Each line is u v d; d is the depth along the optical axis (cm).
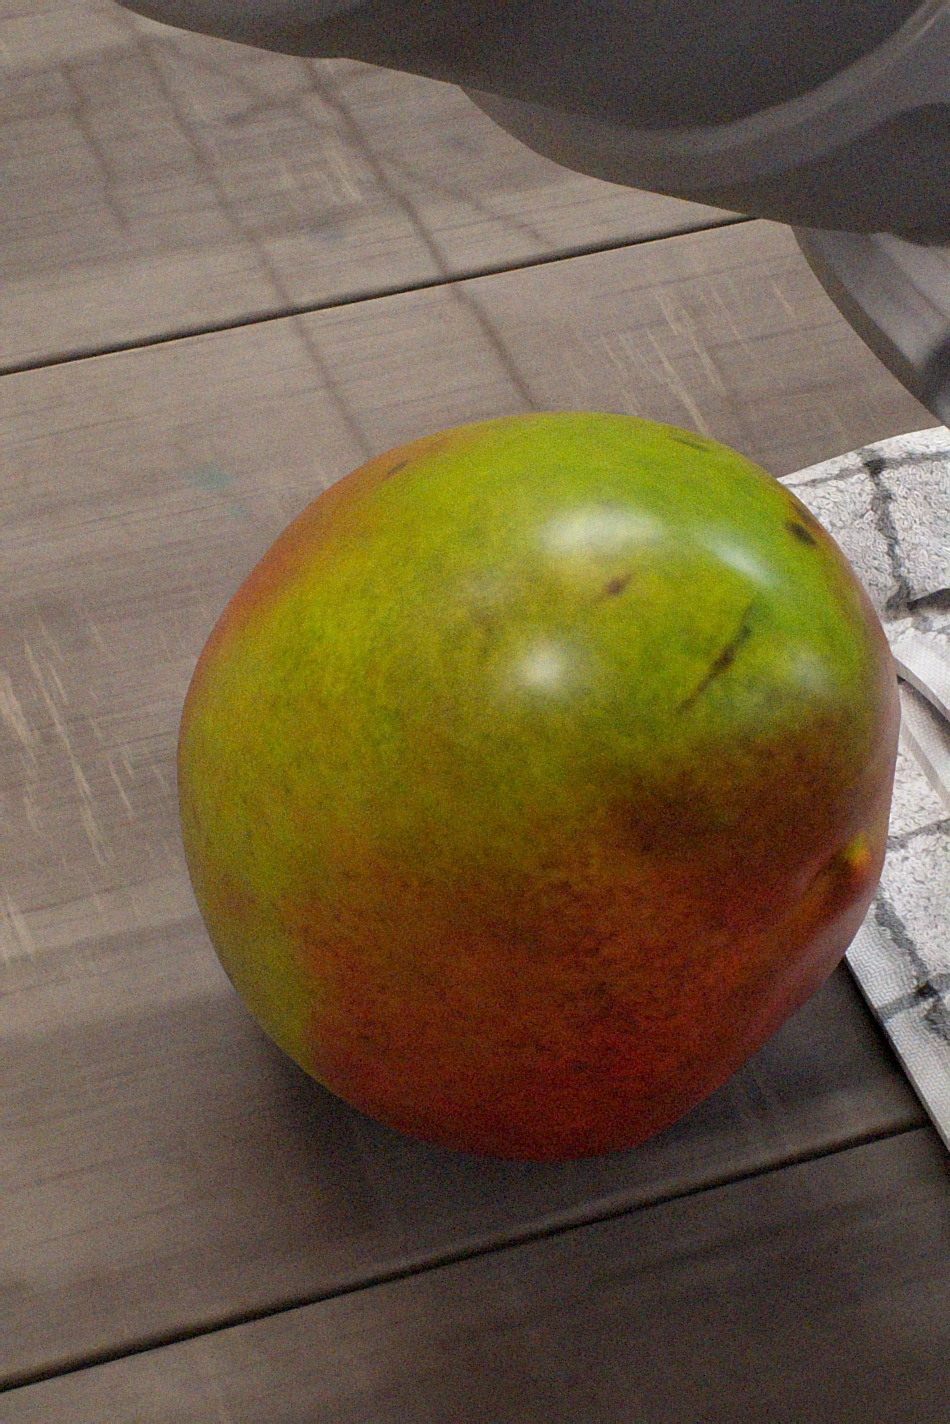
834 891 55.9
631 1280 61.2
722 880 54.3
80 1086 62.9
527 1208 61.9
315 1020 57.5
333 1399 59.3
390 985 56.0
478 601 53.5
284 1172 62.0
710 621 52.9
